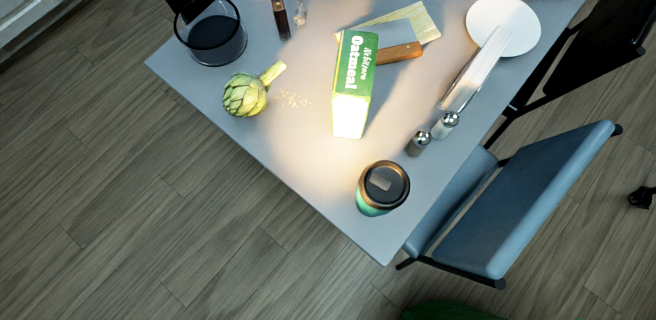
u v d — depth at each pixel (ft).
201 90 2.293
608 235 4.362
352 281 4.208
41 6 4.869
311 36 2.420
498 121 4.848
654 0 2.151
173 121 4.869
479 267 1.749
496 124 4.834
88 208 4.496
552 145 2.186
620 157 4.678
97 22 5.391
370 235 1.999
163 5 5.485
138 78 5.083
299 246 4.337
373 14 2.475
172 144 4.763
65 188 4.579
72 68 5.139
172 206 4.499
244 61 2.360
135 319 4.088
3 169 4.663
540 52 2.372
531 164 2.218
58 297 4.166
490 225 2.002
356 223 2.021
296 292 4.172
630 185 4.559
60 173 4.642
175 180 4.606
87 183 4.598
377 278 4.217
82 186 4.586
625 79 5.043
